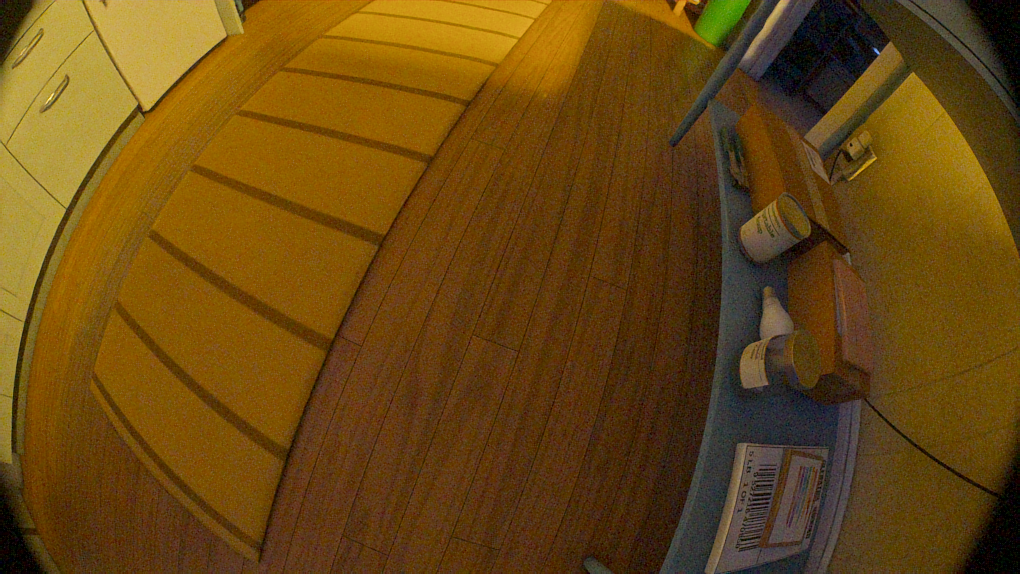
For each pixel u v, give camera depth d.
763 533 0.265
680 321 0.612
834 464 0.345
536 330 0.568
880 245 0.390
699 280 0.656
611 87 0.874
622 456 0.502
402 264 0.579
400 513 0.424
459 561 0.404
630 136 0.793
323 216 0.586
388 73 0.768
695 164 0.800
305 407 0.463
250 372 0.458
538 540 0.433
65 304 0.363
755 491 0.292
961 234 0.156
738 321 0.402
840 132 0.482
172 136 0.624
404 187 0.629
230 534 0.331
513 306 0.578
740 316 0.406
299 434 0.444
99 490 0.237
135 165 0.569
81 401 0.304
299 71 0.746
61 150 0.274
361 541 0.393
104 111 0.405
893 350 0.308
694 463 0.506
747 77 1.177
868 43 1.079
